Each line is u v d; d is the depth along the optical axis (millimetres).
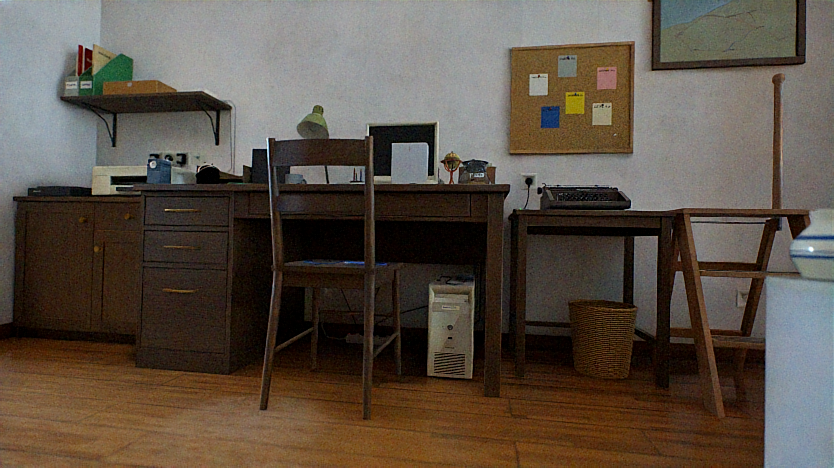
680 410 1348
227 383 1499
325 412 1271
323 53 2289
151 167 1706
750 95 1938
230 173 2368
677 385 1586
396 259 2139
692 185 1971
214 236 1607
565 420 1253
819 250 871
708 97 1967
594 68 2042
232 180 1999
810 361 862
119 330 1949
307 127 1989
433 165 1993
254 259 1748
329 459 1004
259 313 1796
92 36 2480
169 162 1752
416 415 1264
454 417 1256
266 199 1578
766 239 1624
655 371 1754
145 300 1652
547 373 1695
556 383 1578
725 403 1416
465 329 1590
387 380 1568
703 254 1958
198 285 1614
